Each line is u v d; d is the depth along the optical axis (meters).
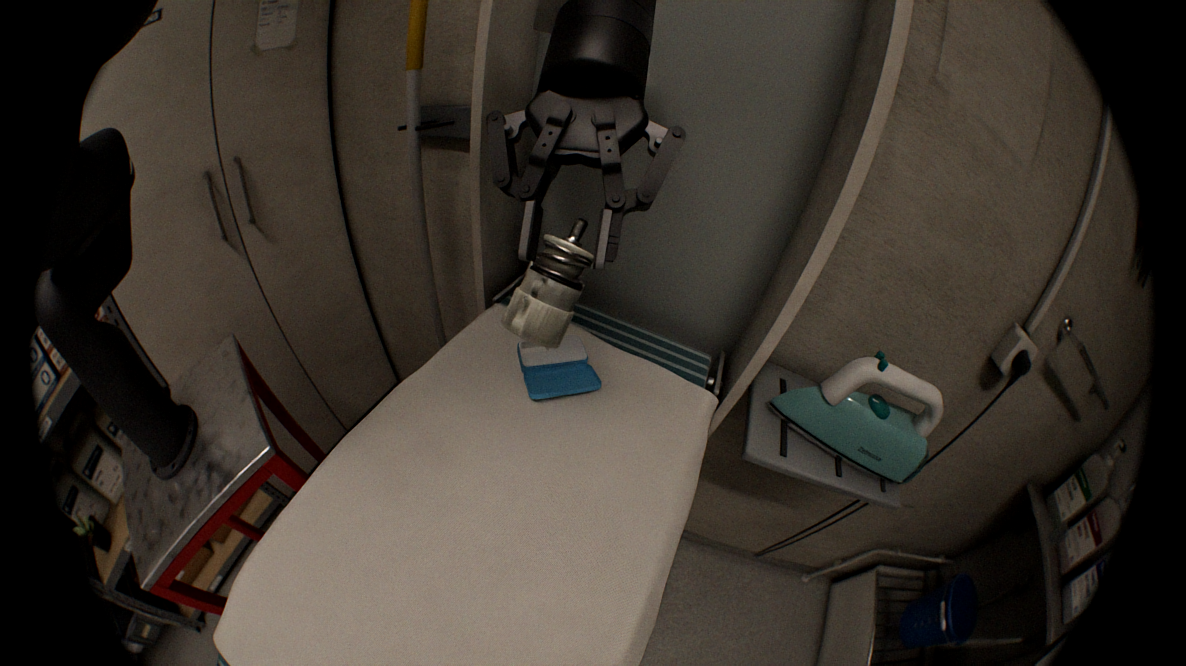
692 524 0.922
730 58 0.253
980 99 0.107
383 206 0.641
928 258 0.266
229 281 0.427
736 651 0.673
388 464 0.263
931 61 0.127
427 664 0.137
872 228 0.294
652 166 0.179
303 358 0.727
